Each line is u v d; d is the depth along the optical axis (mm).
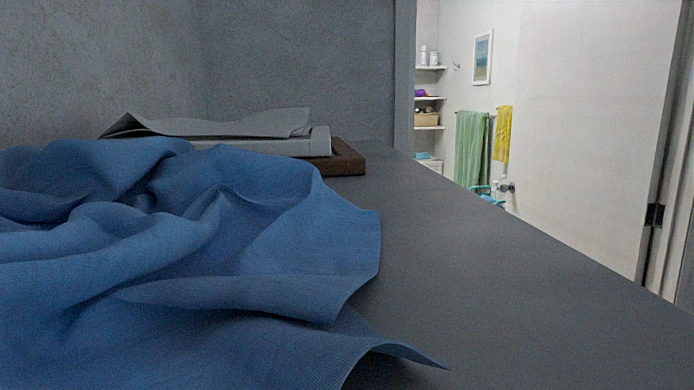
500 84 2995
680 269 1406
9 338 100
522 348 112
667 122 1409
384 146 555
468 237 198
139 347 113
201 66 1040
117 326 116
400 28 1090
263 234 166
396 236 201
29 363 102
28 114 378
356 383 99
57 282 100
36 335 110
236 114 1102
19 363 99
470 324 124
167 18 790
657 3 1396
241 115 1104
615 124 1594
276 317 121
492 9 3072
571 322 124
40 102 396
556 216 1974
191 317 125
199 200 187
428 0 4197
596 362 106
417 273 159
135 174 214
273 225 171
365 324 122
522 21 2172
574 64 1801
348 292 118
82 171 212
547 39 1975
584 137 1762
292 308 112
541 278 154
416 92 4097
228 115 1100
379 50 1109
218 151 211
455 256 175
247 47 1066
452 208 249
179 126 409
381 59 1116
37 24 398
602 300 137
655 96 1418
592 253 1752
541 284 149
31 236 105
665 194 1445
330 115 1134
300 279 121
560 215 1945
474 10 3384
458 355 109
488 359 107
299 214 185
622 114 1559
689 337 116
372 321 126
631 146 1526
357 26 1088
